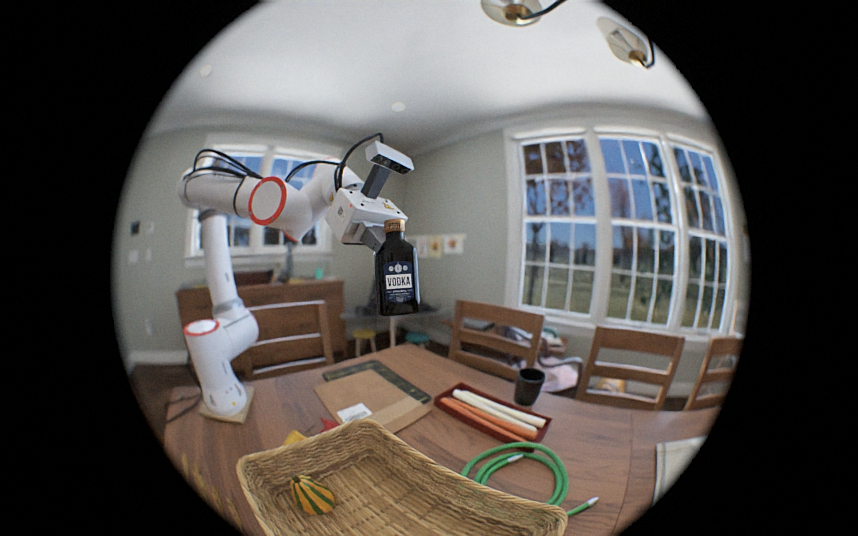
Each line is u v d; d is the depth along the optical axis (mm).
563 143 1553
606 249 1343
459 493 174
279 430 287
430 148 2640
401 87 1411
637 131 880
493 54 891
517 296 2037
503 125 1852
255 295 1365
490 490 151
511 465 264
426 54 969
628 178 1147
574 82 908
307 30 448
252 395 357
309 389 478
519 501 123
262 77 732
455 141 2361
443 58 1013
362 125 2065
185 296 806
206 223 314
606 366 486
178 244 895
